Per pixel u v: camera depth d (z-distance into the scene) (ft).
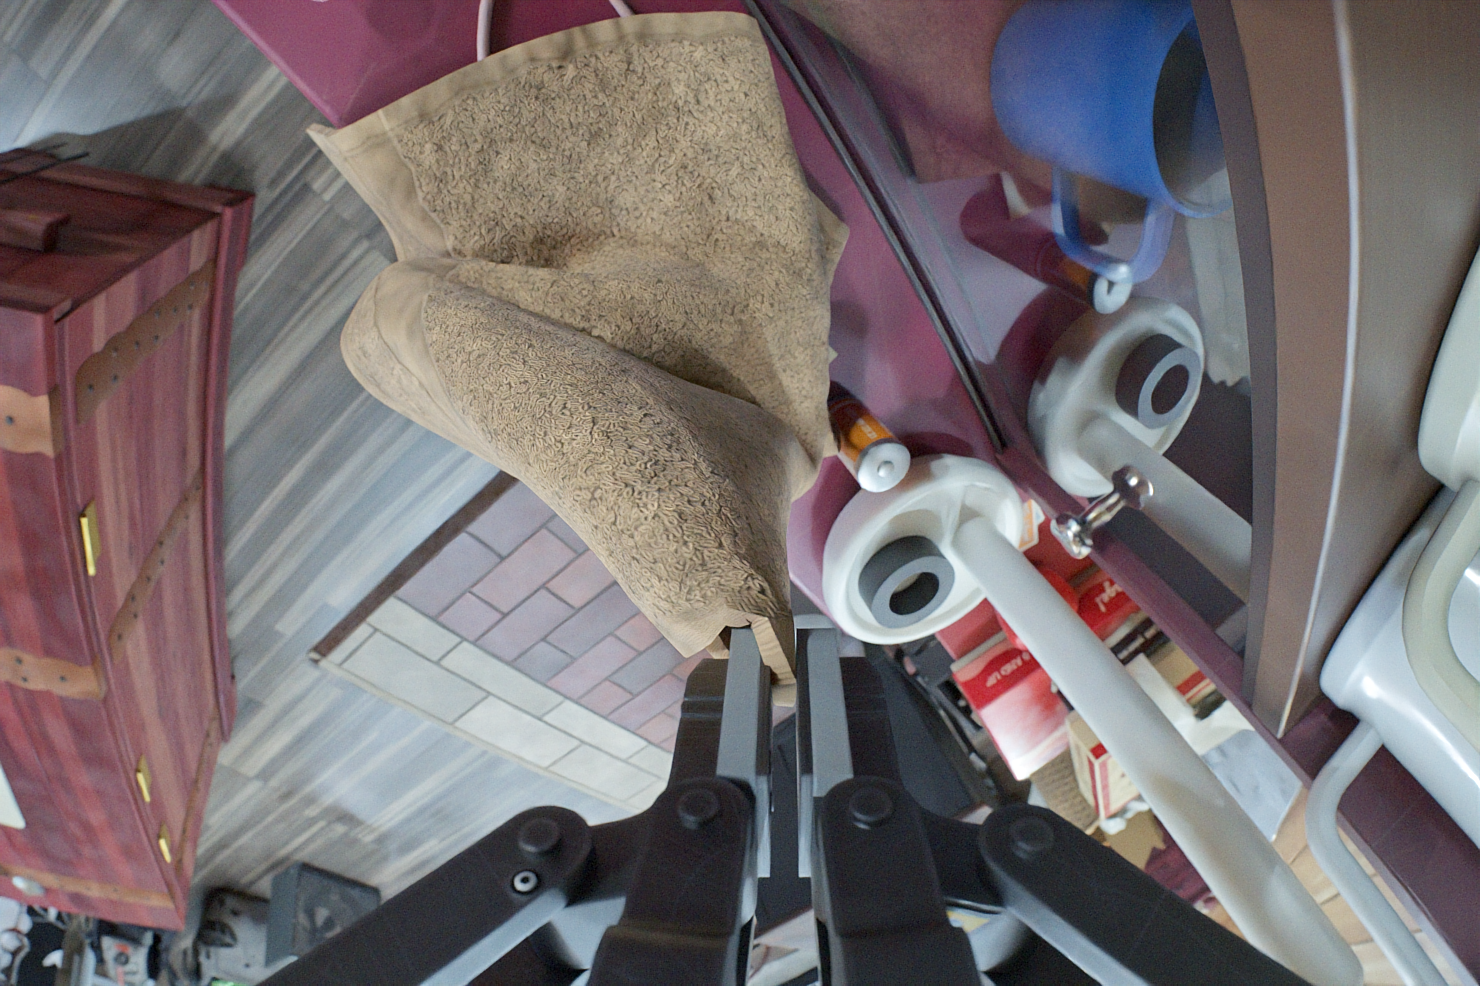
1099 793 2.262
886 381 1.092
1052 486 1.139
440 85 0.644
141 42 1.967
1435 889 0.481
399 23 0.612
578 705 5.005
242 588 3.610
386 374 0.700
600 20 0.677
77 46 1.847
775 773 4.526
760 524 0.435
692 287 0.740
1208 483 0.959
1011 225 0.989
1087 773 2.265
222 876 5.156
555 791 5.639
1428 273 0.261
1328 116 0.200
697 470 0.435
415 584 3.946
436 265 0.749
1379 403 0.312
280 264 2.742
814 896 0.264
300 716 4.313
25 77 1.802
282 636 3.893
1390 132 0.197
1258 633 0.611
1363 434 0.324
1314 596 0.450
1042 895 0.201
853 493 1.210
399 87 0.652
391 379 0.701
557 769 5.396
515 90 0.674
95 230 1.723
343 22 0.590
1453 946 0.433
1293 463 0.384
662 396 0.513
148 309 1.815
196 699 3.120
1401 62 0.178
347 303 2.958
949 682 5.548
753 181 0.764
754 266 0.796
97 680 1.783
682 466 0.434
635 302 0.717
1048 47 0.709
